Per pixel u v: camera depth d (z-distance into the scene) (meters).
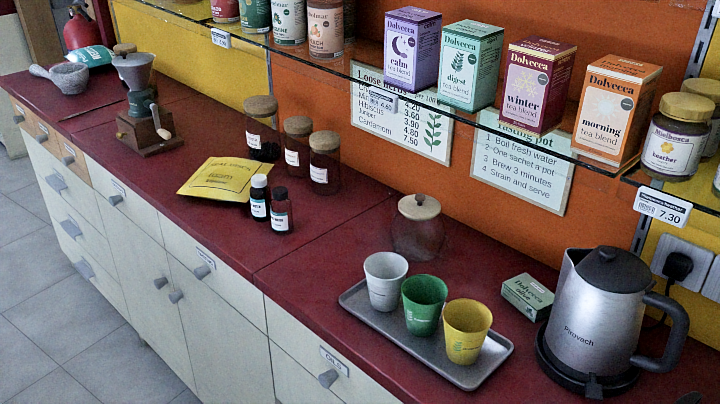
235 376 1.549
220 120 1.797
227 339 1.485
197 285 1.491
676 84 0.887
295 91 1.594
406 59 1.016
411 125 1.314
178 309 1.682
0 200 3.082
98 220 1.932
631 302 0.850
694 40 0.847
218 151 1.624
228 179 1.401
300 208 1.381
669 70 0.887
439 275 1.174
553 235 1.159
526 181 1.146
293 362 1.248
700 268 0.961
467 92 0.950
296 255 1.229
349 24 1.252
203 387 1.800
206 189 1.379
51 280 2.536
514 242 1.239
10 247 2.736
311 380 1.217
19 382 2.070
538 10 1.001
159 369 2.119
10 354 2.180
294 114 1.639
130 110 1.607
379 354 0.998
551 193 1.115
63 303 2.414
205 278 1.431
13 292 2.471
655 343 1.019
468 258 1.220
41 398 2.011
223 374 1.614
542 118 0.869
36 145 2.149
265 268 1.192
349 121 1.477
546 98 0.852
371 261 1.081
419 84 1.035
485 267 1.195
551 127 0.902
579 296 0.880
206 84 1.935
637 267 0.877
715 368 0.972
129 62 1.513
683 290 1.007
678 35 0.859
